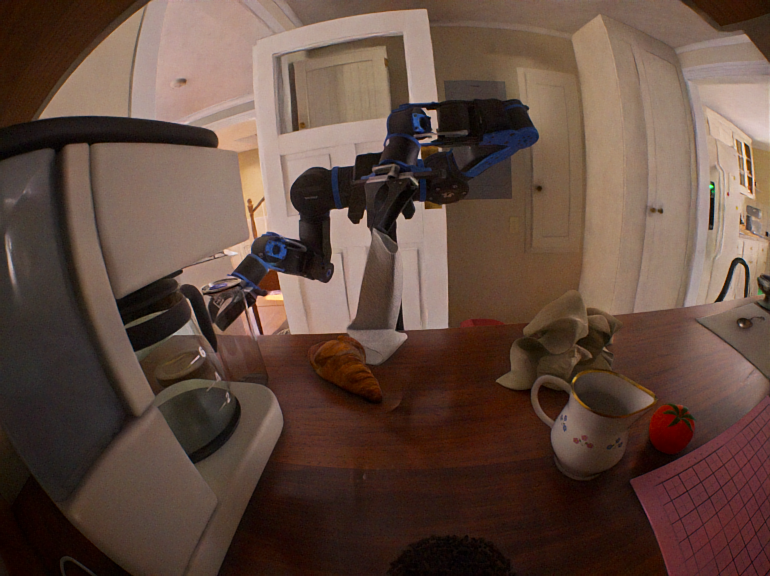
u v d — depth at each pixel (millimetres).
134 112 411
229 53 1399
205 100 2087
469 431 293
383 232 425
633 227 1365
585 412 189
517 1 1035
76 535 98
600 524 158
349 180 609
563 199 1733
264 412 282
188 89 1726
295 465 264
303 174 604
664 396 268
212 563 136
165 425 142
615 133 1251
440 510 209
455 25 1387
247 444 238
